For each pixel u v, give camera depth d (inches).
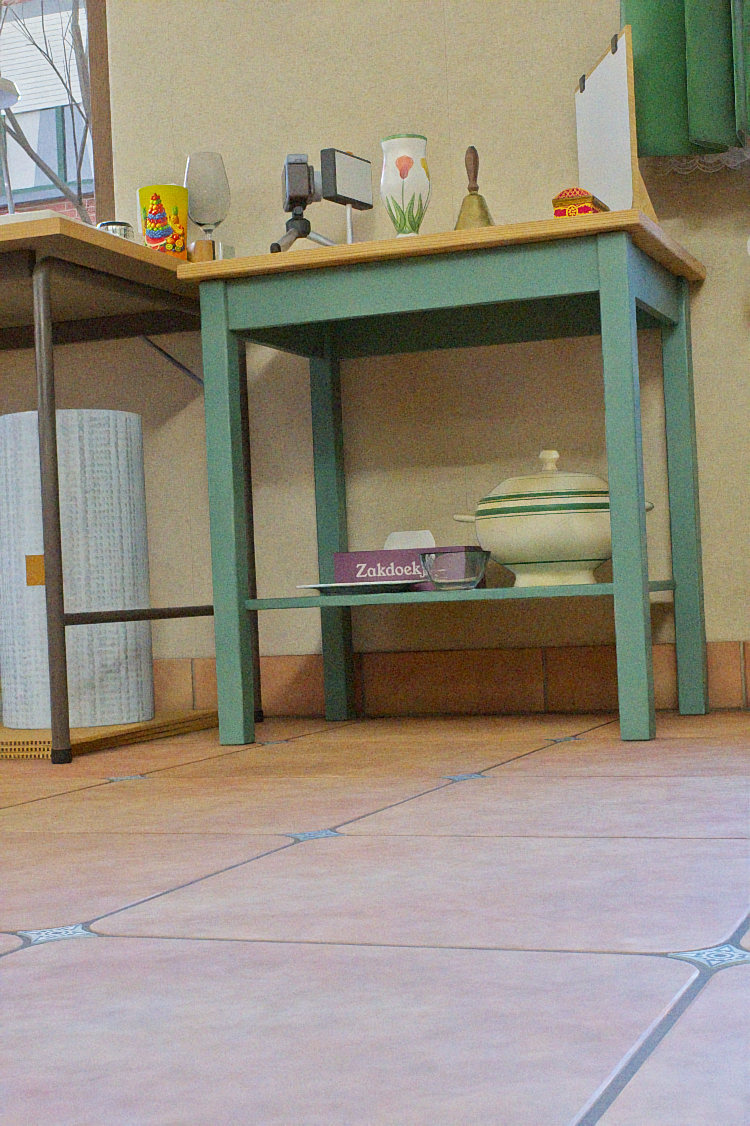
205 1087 31.09
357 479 119.25
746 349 109.60
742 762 79.92
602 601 113.06
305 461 120.66
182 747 101.55
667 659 111.23
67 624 96.11
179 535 124.25
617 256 92.79
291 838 62.08
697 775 75.69
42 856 60.40
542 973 38.89
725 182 110.02
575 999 36.34
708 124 100.78
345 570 111.35
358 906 48.13
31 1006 37.96
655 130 103.93
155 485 124.94
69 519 106.46
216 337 101.47
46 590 95.09
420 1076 31.16
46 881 54.93
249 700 101.92
